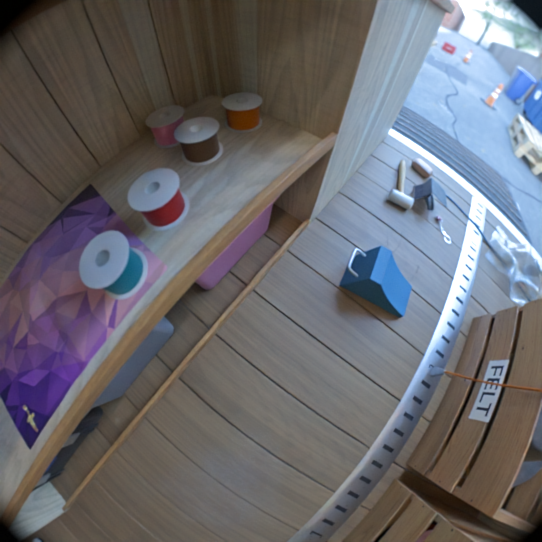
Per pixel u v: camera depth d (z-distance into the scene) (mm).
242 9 212
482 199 741
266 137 361
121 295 250
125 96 279
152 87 306
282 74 294
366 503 375
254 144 352
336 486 397
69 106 212
